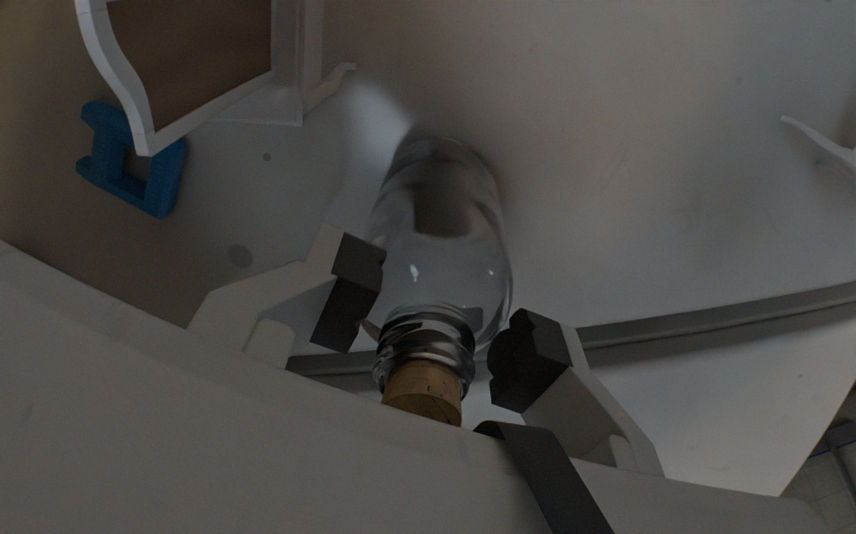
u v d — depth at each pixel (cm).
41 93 14.3
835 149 10.3
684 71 12.8
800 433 24.1
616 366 21.3
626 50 12.7
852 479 112.4
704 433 23.8
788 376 20.7
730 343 20.3
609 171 15.2
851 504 105.1
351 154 15.6
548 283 18.2
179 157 15.1
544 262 17.6
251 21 6.6
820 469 122.4
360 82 14.1
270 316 6.4
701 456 25.3
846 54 11.1
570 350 9.4
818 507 111.2
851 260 16.1
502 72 13.6
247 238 18.0
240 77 6.7
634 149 14.6
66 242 18.8
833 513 106.4
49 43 13.0
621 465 7.0
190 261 18.9
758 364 20.3
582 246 17.1
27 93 14.2
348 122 14.9
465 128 14.8
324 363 25.9
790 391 21.5
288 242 17.9
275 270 7.0
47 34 12.8
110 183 15.5
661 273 17.5
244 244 18.1
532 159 15.2
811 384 21.1
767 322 20.6
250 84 7.1
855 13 10.1
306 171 16.1
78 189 17.0
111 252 18.9
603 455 7.3
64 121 15.1
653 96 13.5
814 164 13.8
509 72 13.6
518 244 17.2
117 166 15.4
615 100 13.7
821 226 15.3
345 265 8.1
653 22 12.1
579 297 18.5
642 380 21.2
